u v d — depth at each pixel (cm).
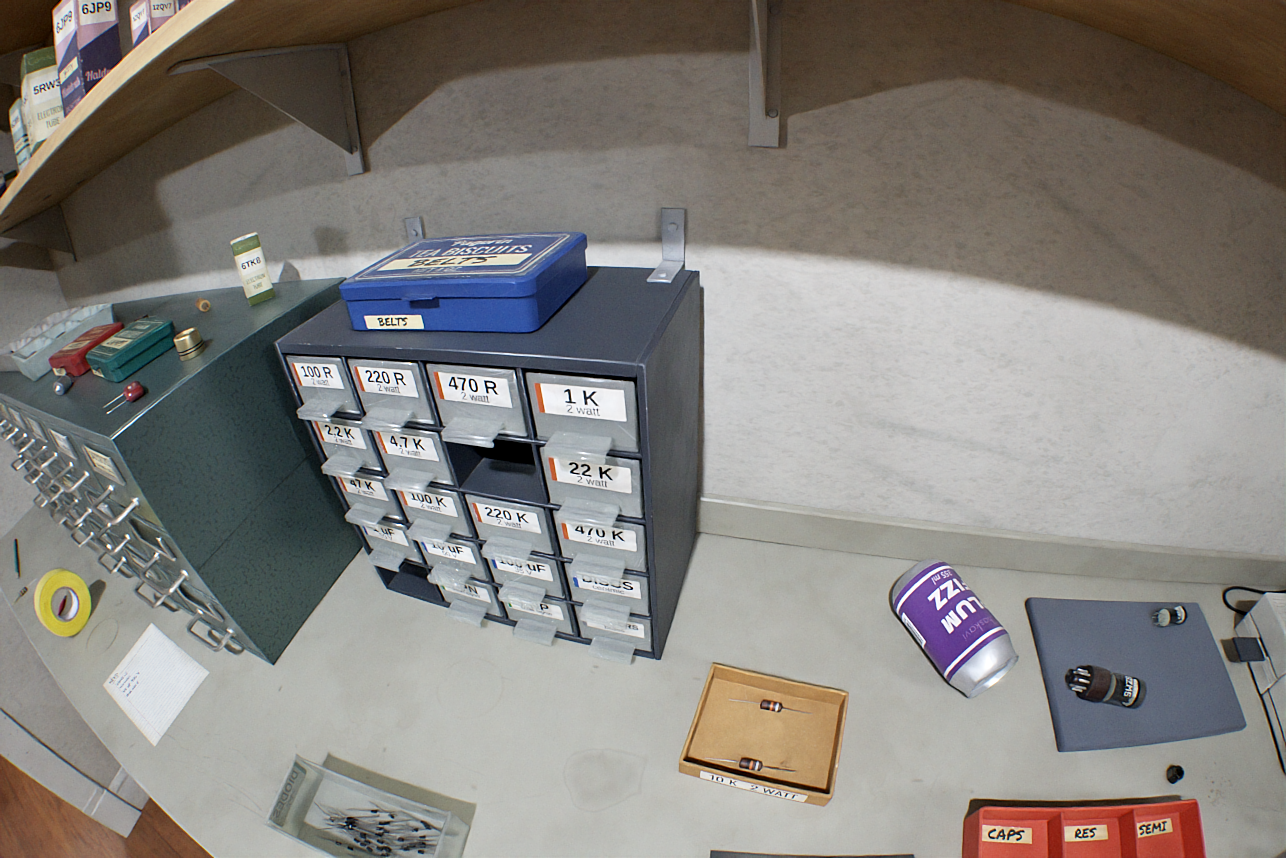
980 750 34.6
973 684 35.8
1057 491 44.2
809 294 40.3
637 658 44.6
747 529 54.8
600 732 38.8
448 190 41.7
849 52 28.9
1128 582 45.9
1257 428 32.7
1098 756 31.5
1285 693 25.8
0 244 49.1
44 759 56.6
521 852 30.6
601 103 35.0
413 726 38.3
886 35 27.4
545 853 30.6
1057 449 41.7
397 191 42.6
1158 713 31.9
